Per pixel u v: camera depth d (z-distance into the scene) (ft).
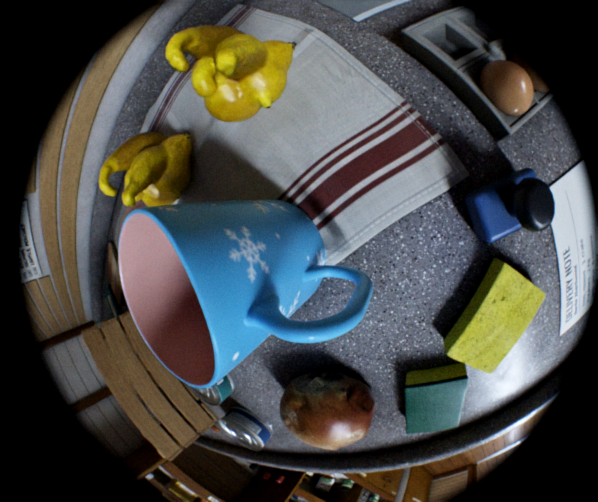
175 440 0.809
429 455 0.474
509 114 0.258
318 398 0.531
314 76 0.494
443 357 0.500
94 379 1.699
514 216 0.291
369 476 2.850
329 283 0.602
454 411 0.426
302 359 0.694
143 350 1.073
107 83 0.470
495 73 0.201
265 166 0.608
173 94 0.739
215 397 0.826
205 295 0.226
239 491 1.973
